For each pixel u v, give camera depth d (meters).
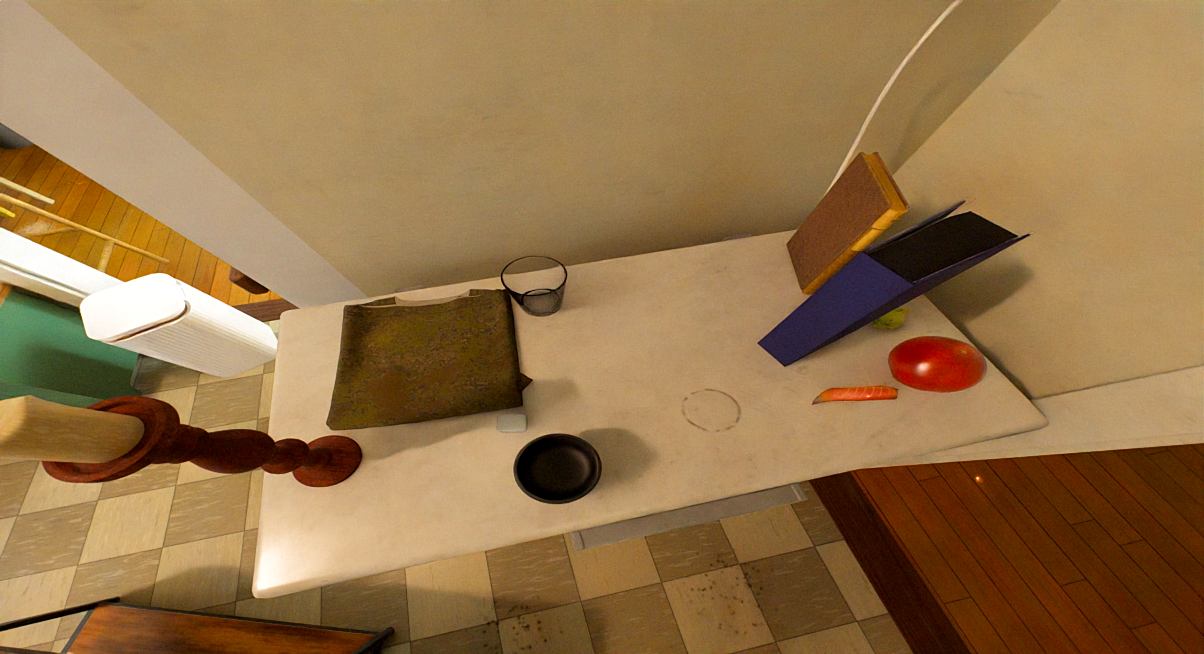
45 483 1.236
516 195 0.539
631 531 0.425
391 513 0.422
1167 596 1.033
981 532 1.119
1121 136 0.417
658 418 0.473
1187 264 0.401
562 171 0.515
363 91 0.374
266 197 0.463
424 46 0.349
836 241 0.488
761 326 0.540
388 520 0.419
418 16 0.328
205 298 1.258
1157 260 0.419
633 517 0.424
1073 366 0.514
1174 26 0.367
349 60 0.348
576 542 0.418
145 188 0.423
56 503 1.204
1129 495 1.163
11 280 1.097
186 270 1.702
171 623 0.995
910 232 0.347
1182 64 0.369
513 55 0.371
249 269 0.572
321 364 0.521
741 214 0.687
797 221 0.744
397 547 0.405
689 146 0.518
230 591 1.075
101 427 0.228
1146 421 0.452
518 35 0.356
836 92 0.484
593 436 0.463
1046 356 0.539
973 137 0.542
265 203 0.471
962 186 0.573
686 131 0.494
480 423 0.474
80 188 2.013
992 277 0.572
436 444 0.461
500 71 0.382
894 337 0.527
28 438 0.199
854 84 0.478
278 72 0.346
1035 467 1.210
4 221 1.889
